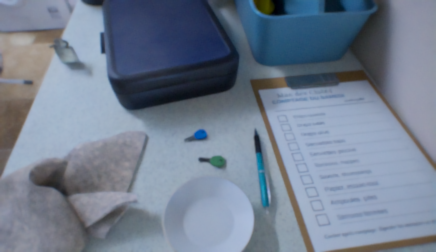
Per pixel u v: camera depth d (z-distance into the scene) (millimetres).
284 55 517
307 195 359
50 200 305
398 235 326
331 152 403
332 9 594
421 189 365
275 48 500
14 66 1952
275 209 350
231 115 454
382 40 488
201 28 503
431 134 404
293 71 530
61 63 542
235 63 447
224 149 410
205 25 510
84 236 306
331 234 326
